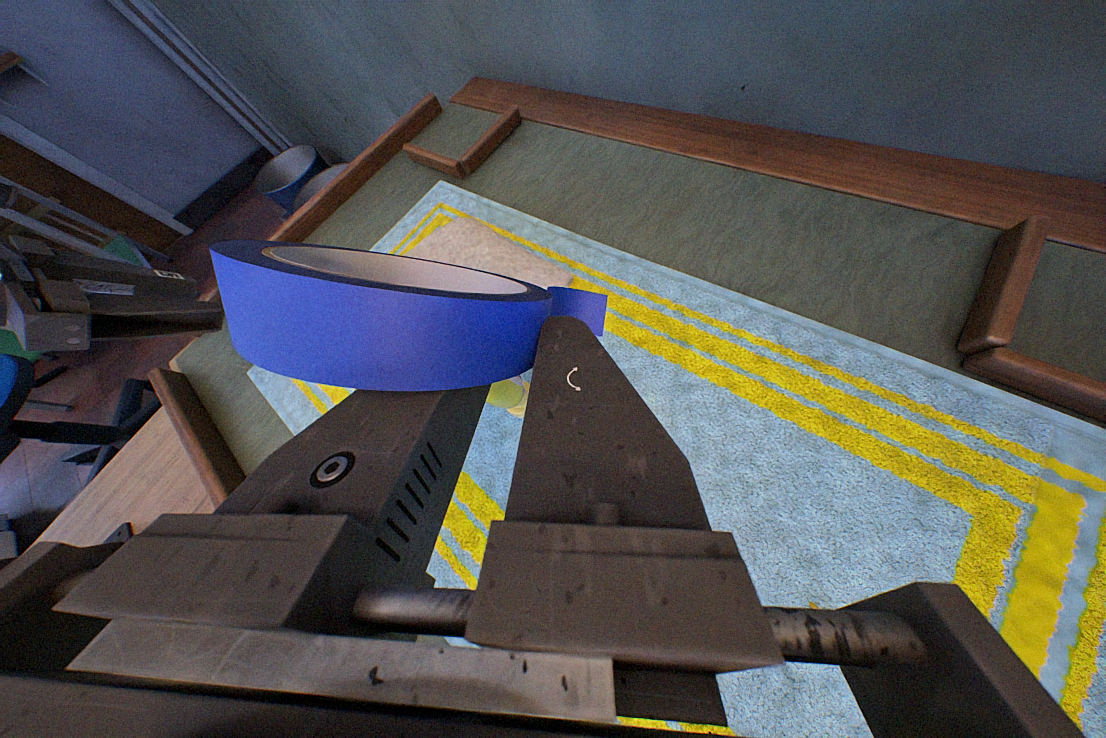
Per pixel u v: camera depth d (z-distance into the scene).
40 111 1.437
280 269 0.057
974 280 0.217
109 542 0.343
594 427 0.060
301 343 0.060
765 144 0.308
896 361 0.203
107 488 0.381
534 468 0.054
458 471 0.080
